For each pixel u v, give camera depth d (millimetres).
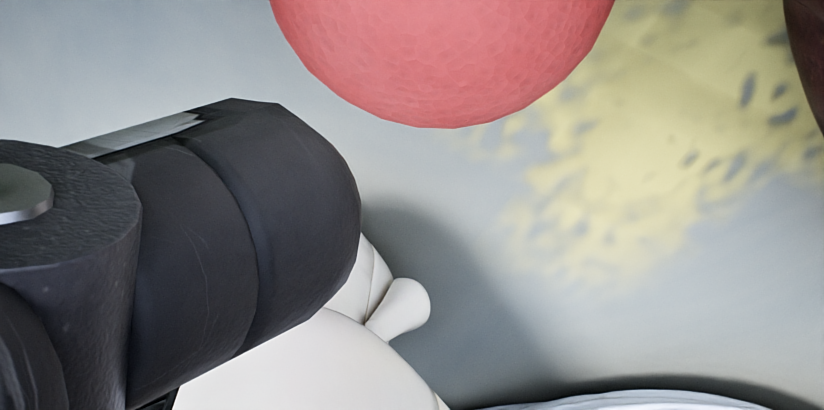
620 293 364
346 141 327
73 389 70
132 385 76
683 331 375
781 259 357
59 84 314
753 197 341
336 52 234
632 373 387
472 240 350
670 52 309
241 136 85
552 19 229
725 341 378
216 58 310
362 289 324
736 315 371
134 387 76
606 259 356
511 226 347
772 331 376
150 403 266
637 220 346
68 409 68
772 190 340
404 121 249
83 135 325
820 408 399
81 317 69
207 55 309
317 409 253
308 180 86
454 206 342
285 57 310
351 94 244
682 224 347
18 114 320
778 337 377
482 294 364
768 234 350
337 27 230
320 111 321
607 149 328
